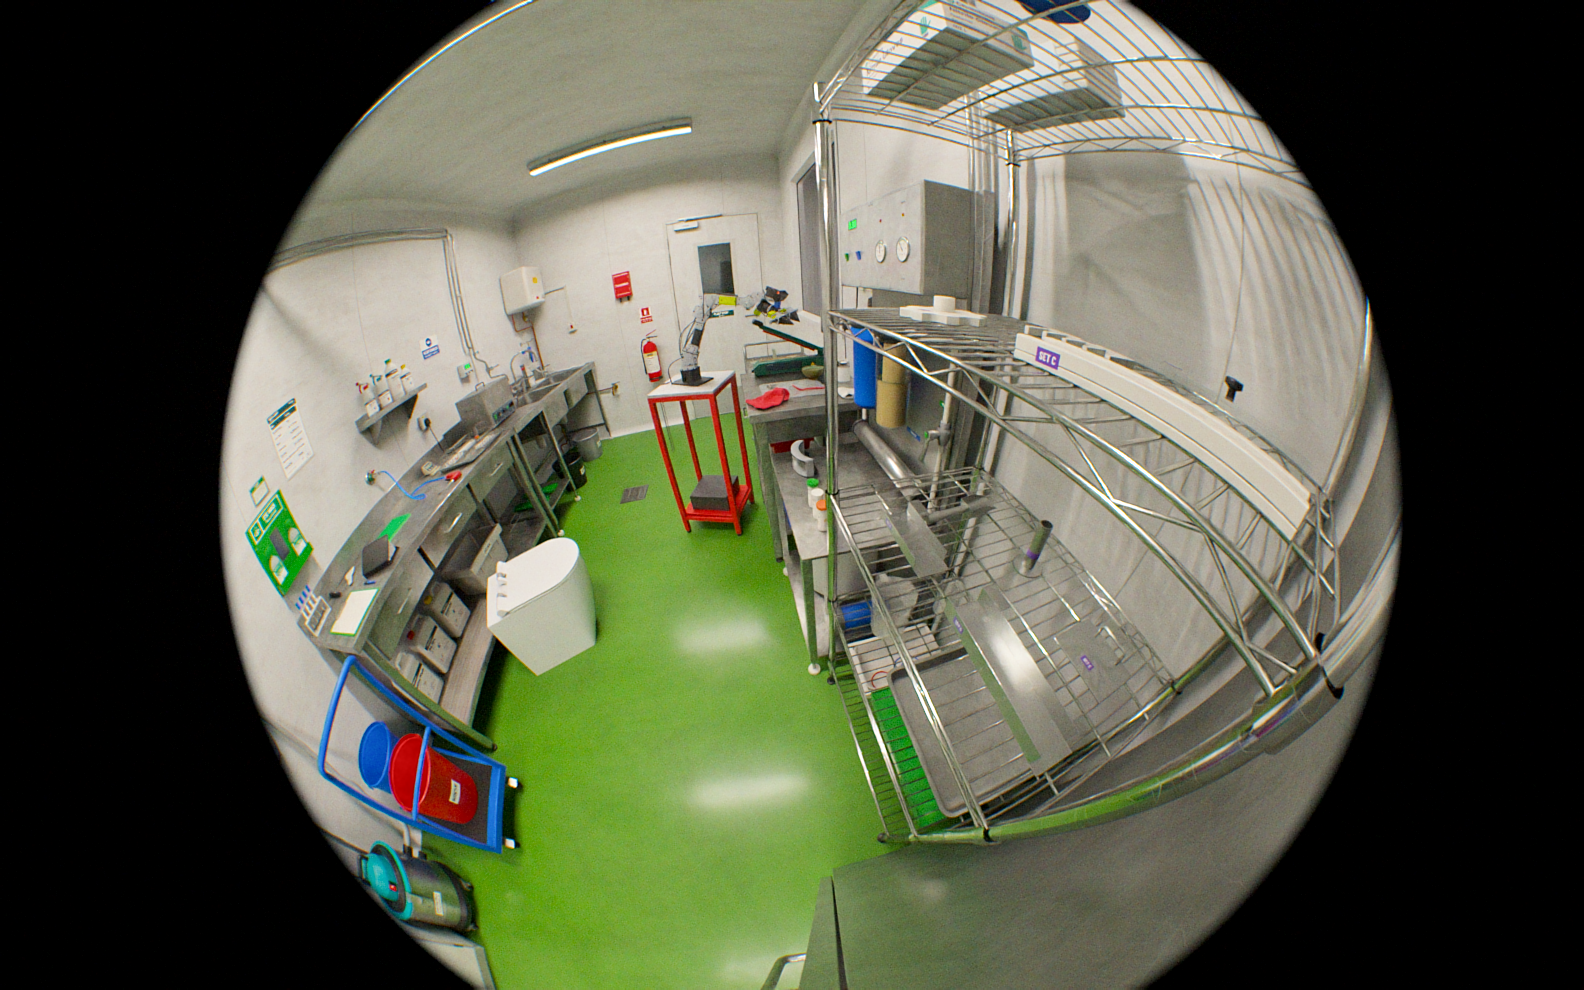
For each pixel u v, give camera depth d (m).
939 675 0.767
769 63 0.786
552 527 2.017
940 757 0.599
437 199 0.762
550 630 1.249
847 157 1.113
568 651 1.353
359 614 0.446
